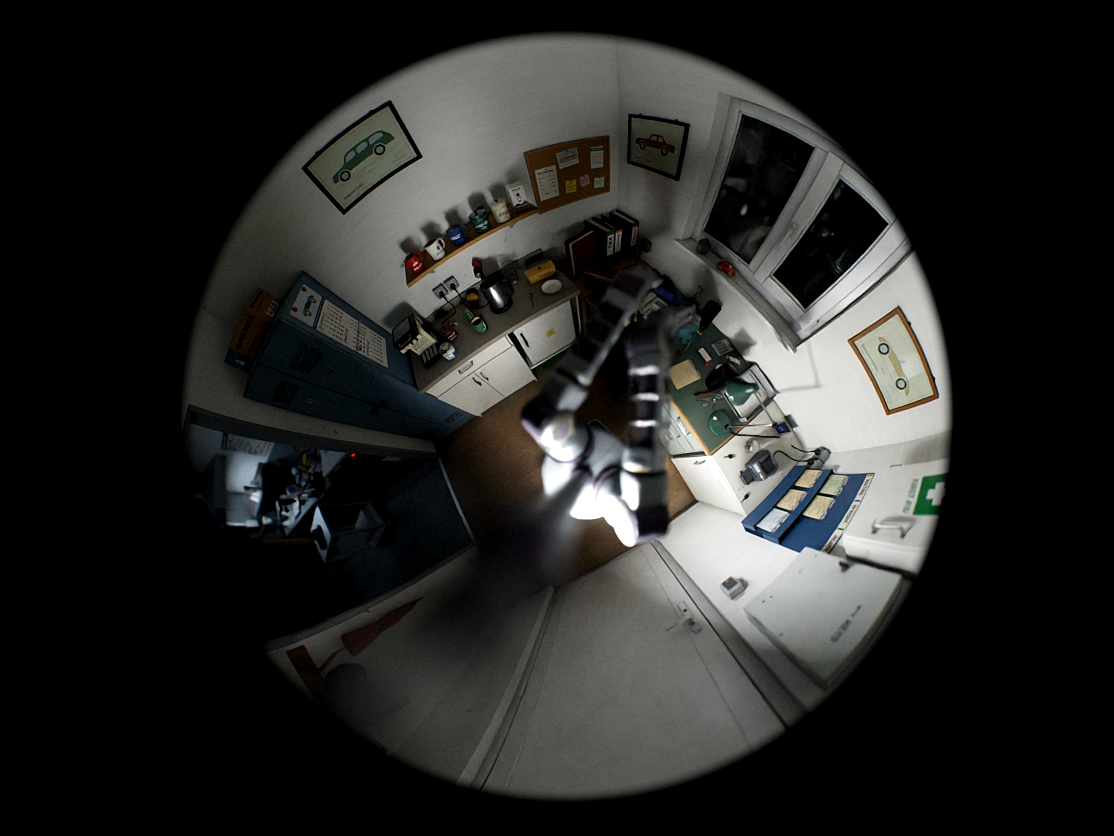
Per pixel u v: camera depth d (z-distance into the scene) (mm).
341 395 866
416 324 1027
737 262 828
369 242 650
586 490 700
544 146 641
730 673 269
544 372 2093
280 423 574
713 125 290
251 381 367
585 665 607
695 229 912
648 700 321
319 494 1109
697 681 310
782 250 545
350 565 1869
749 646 311
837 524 384
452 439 2068
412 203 625
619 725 256
